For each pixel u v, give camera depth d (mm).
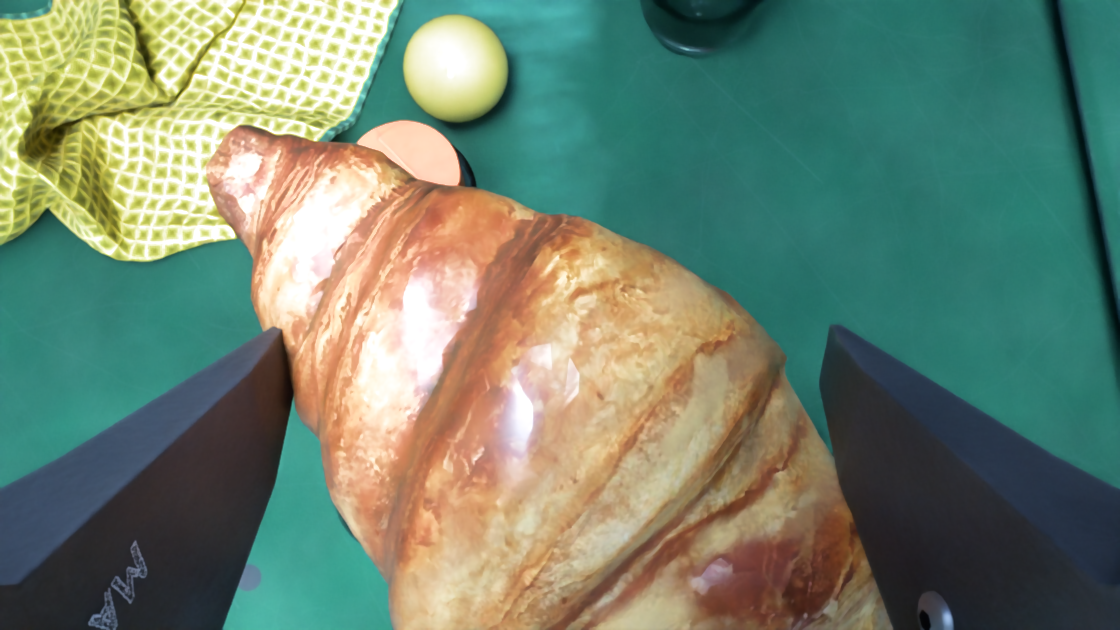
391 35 462
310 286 120
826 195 448
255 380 113
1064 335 435
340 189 122
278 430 122
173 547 96
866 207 447
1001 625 86
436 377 111
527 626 108
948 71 462
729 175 450
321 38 459
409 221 118
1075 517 81
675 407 105
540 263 111
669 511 106
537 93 458
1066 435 426
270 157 126
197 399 104
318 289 120
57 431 423
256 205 125
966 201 448
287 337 123
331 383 117
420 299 112
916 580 102
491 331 107
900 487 104
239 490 110
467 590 106
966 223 446
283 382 124
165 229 431
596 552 104
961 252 443
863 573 114
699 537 110
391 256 115
